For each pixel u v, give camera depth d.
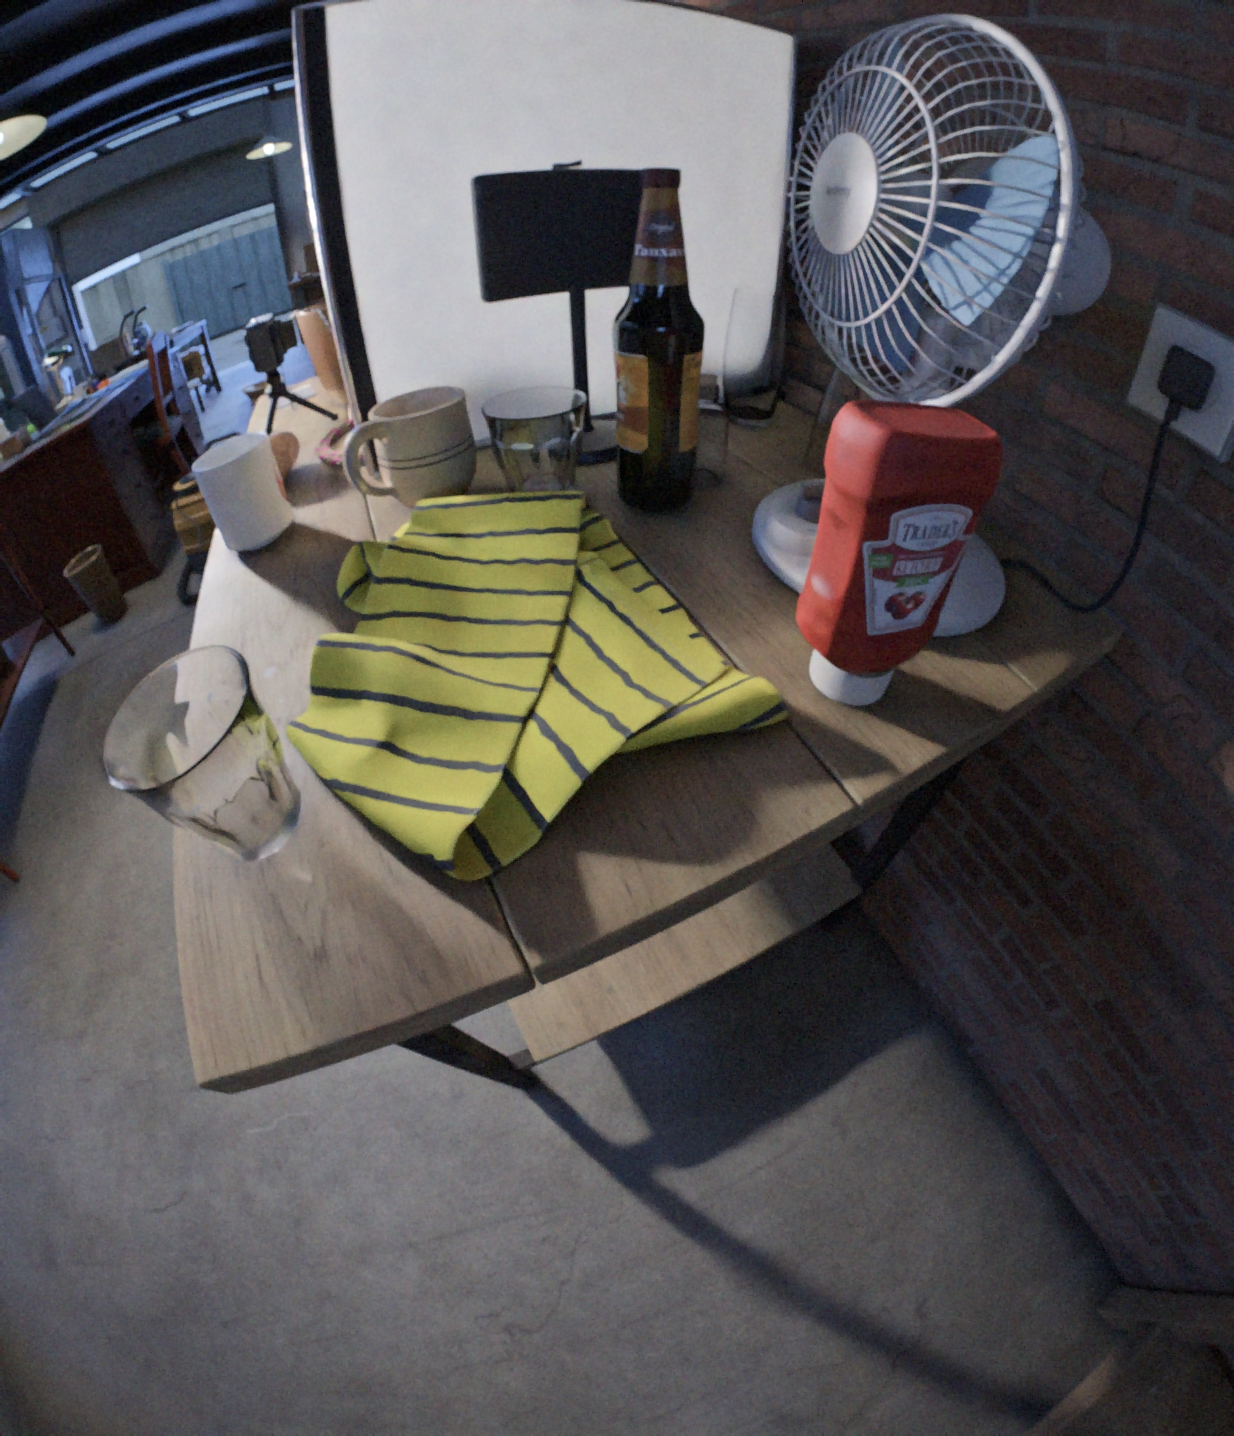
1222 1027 0.342
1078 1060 0.559
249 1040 0.187
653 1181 0.693
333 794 0.275
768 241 0.500
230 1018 0.192
